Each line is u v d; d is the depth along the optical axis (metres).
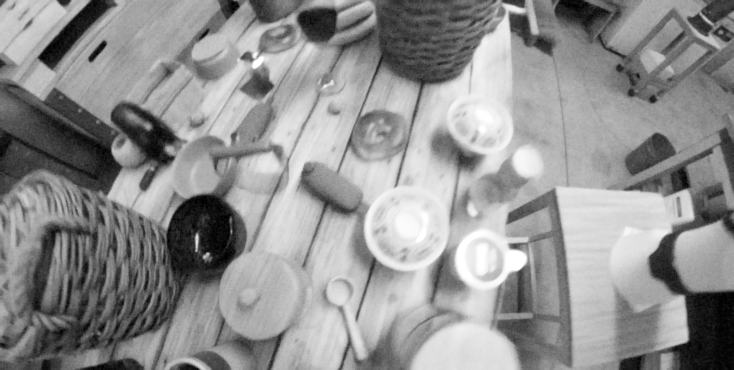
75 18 1.000
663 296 0.296
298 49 0.552
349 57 0.532
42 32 0.574
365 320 0.338
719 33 0.996
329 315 0.342
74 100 0.757
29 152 0.728
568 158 1.341
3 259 0.132
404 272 0.361
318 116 0.473
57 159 1.134
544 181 1.294
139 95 0.438
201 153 0.434
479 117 0.362
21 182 0.199
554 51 1.708
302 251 0.379
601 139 1.382
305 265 0.371
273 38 0.531
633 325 0.350
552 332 0.994
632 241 0.379
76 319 0.171
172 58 1.191
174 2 1.064
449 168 0.420
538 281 1.095
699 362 0.658
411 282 0.355
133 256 0.260
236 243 0.323
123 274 0.239
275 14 0.579
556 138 1.397
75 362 0.969
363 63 0.522
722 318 0.628
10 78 0.507
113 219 0.250
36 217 0.165
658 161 1.045
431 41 0.384
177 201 0.420
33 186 0.191
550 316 0.812
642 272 0.330
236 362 0.270
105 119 0.924
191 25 1.230
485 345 0.181
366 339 0.327
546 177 1.302
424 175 0.418
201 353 0.250
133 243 0.267
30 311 0.127
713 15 0.784
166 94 0.427
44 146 1.077
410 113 0.466
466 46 0.394
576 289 0.393
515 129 1.431
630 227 0.427
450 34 0.362
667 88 1.314
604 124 1.427
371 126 0.428
